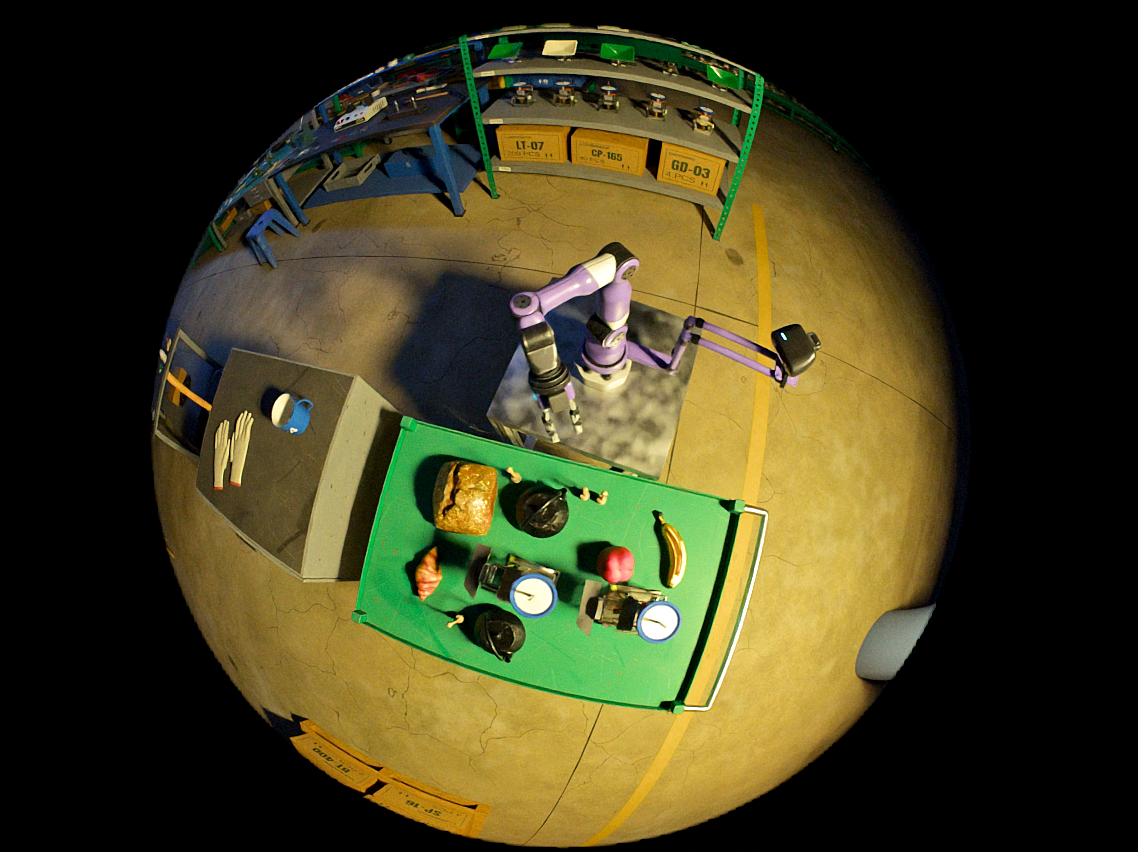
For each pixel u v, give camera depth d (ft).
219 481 2.816
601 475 3.184
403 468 3.254
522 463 3.232
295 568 2.646
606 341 2.954
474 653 2.838
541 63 3.827
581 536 3.068
